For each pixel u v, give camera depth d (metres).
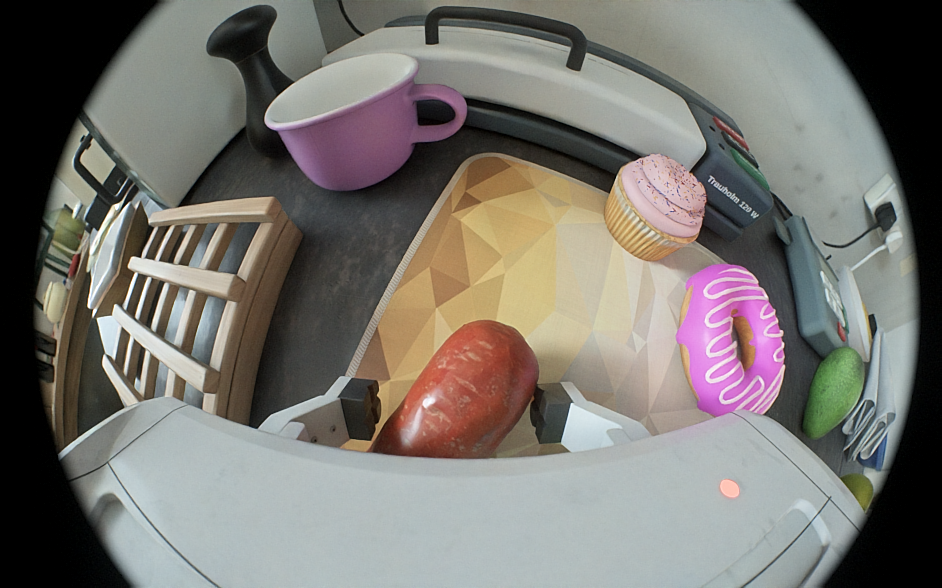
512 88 0.131
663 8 0.110
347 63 0.110
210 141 0.149
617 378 0.120
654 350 0.125
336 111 0.083
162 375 0.101
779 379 0.085
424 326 0.124
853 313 0.094
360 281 0.133
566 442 0.083
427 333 0.123
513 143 0.174
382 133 0.110
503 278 0.134
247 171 0.164
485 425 0.075
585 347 0.125
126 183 0.074
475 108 0.156
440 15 0.098
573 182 0.160
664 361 0.124
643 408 0.115
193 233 0.110
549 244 0.142
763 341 0.101
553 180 0.160
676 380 0.120
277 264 0.121
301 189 0.154
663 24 0.130
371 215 0.147
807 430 0.094
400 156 0.134
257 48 0.077
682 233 0.108
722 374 0.090
